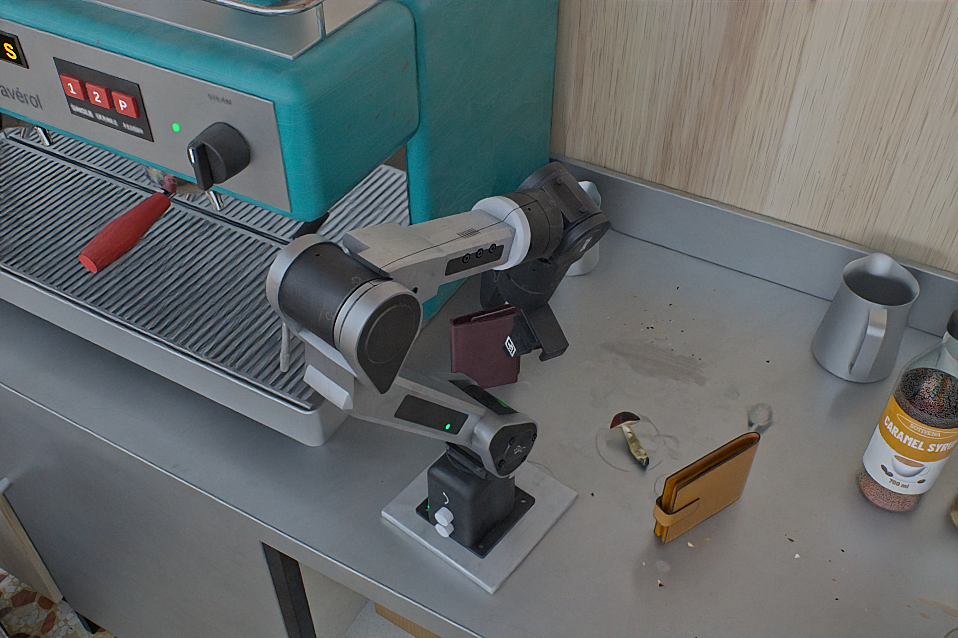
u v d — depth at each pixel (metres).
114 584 1.459
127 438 1.026
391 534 0.934
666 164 1.216
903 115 1.021
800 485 0.980
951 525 0.942
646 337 1.147
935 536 0.932
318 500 0.965
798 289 1.211
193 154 0.725
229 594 1.211
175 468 0.995
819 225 1.157
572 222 0.758
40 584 1.693
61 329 1.156
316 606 1.167
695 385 1.087
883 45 0.986
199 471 0.992
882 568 0.905
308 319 0.608
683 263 1.254
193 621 1.365
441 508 0.895
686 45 1.100
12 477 1.387
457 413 0.767
